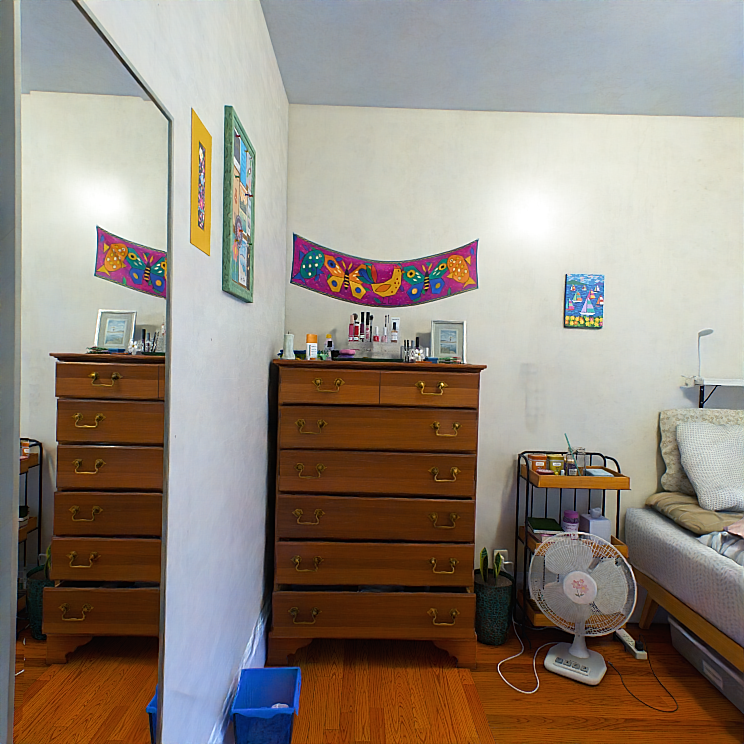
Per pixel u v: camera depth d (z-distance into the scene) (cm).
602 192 278.4
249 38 181.7
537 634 268.0
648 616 275.0
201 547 140.3
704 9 196.8
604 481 250.7
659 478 283.2
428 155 276.0
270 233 229.5
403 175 276.0
